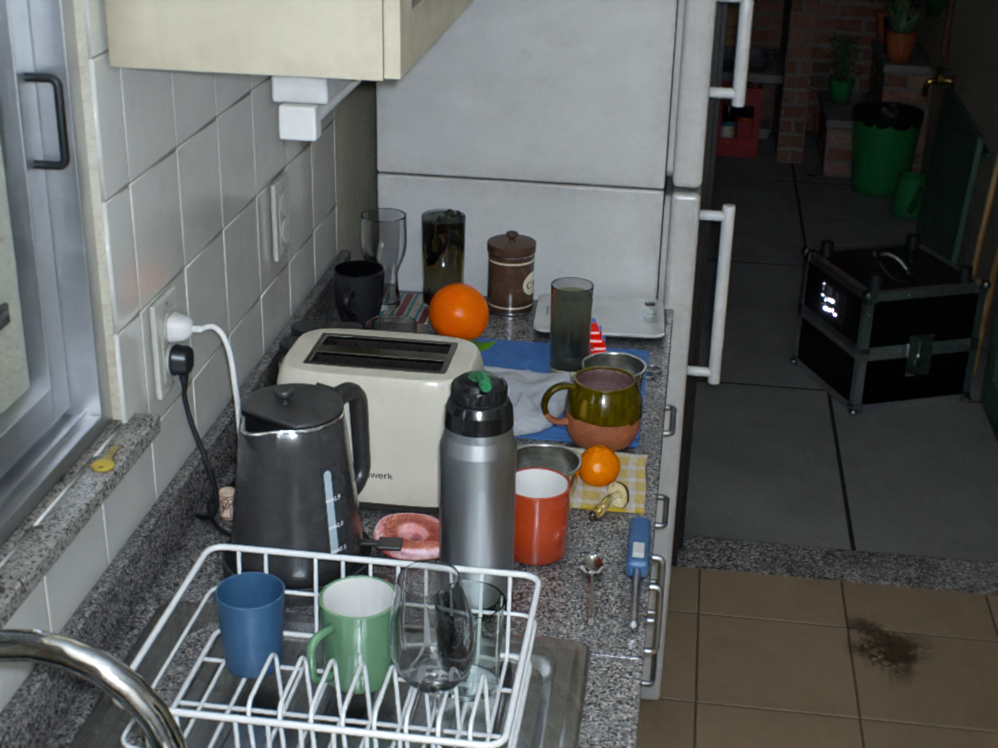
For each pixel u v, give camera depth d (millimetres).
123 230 1603
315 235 2439
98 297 1585
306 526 1656
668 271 2564
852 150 6343
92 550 1584
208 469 1793
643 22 2395
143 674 1548
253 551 1559
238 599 1538
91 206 1548
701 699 3011
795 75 6621
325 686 1505
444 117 2507
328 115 2464
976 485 3898
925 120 6442
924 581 3449
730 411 4291
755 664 3128
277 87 1512
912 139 6207
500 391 1565
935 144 5688
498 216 2565
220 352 1978
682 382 2645
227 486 1924
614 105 2457
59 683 1466
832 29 7146
